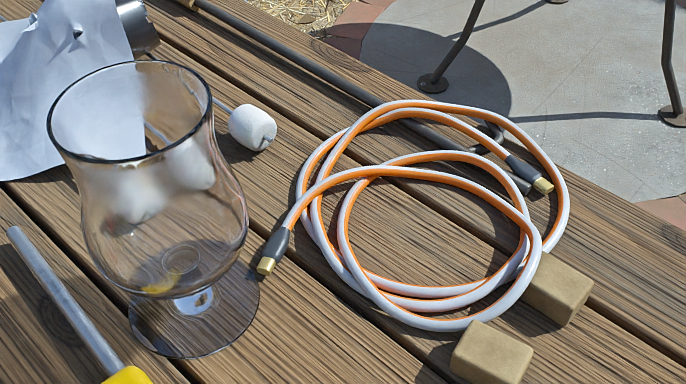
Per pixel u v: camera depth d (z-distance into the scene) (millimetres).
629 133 1443
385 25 1774
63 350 398
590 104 1517
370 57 1669
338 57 610
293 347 396
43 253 452
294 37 636
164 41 650
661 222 460
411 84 1585
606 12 1797
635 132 1445
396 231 460
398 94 569
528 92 1553
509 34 1729
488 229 459
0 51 601
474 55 1665
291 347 396
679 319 405
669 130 1448
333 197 484
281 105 562
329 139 518
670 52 1403
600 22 1762
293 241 455
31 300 424
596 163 1379
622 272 430
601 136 1438
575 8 1815
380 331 403
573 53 1662
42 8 534
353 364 387
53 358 394
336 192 488
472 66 1632
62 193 492
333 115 551
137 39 551
